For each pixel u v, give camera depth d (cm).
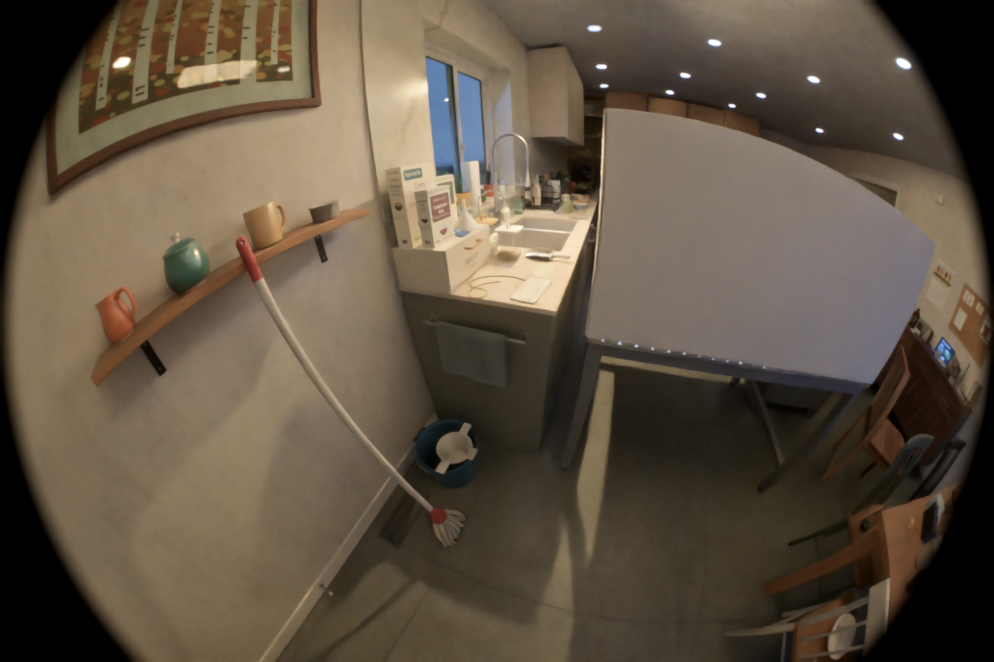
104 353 15.5
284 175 52.9
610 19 106.4
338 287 80.2
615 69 208.1
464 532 103.8
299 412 70.5
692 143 41.7
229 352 48.0
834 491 63.8
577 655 52.5
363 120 70.2
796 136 202.6
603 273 66.7
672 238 55.0
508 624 67.4
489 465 134.1
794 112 133.3
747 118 225.3
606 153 50.7
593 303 72.3
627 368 186.9
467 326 104.7
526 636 62.4
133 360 23.4
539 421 120.1
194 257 30.8
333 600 68.5
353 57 55.4
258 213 42.8
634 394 166.0
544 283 100.3
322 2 34.6
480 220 121.4
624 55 165.6
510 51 146.6
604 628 60.6
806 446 66.5
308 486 73.0
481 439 148.2
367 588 77.0
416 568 88.1
